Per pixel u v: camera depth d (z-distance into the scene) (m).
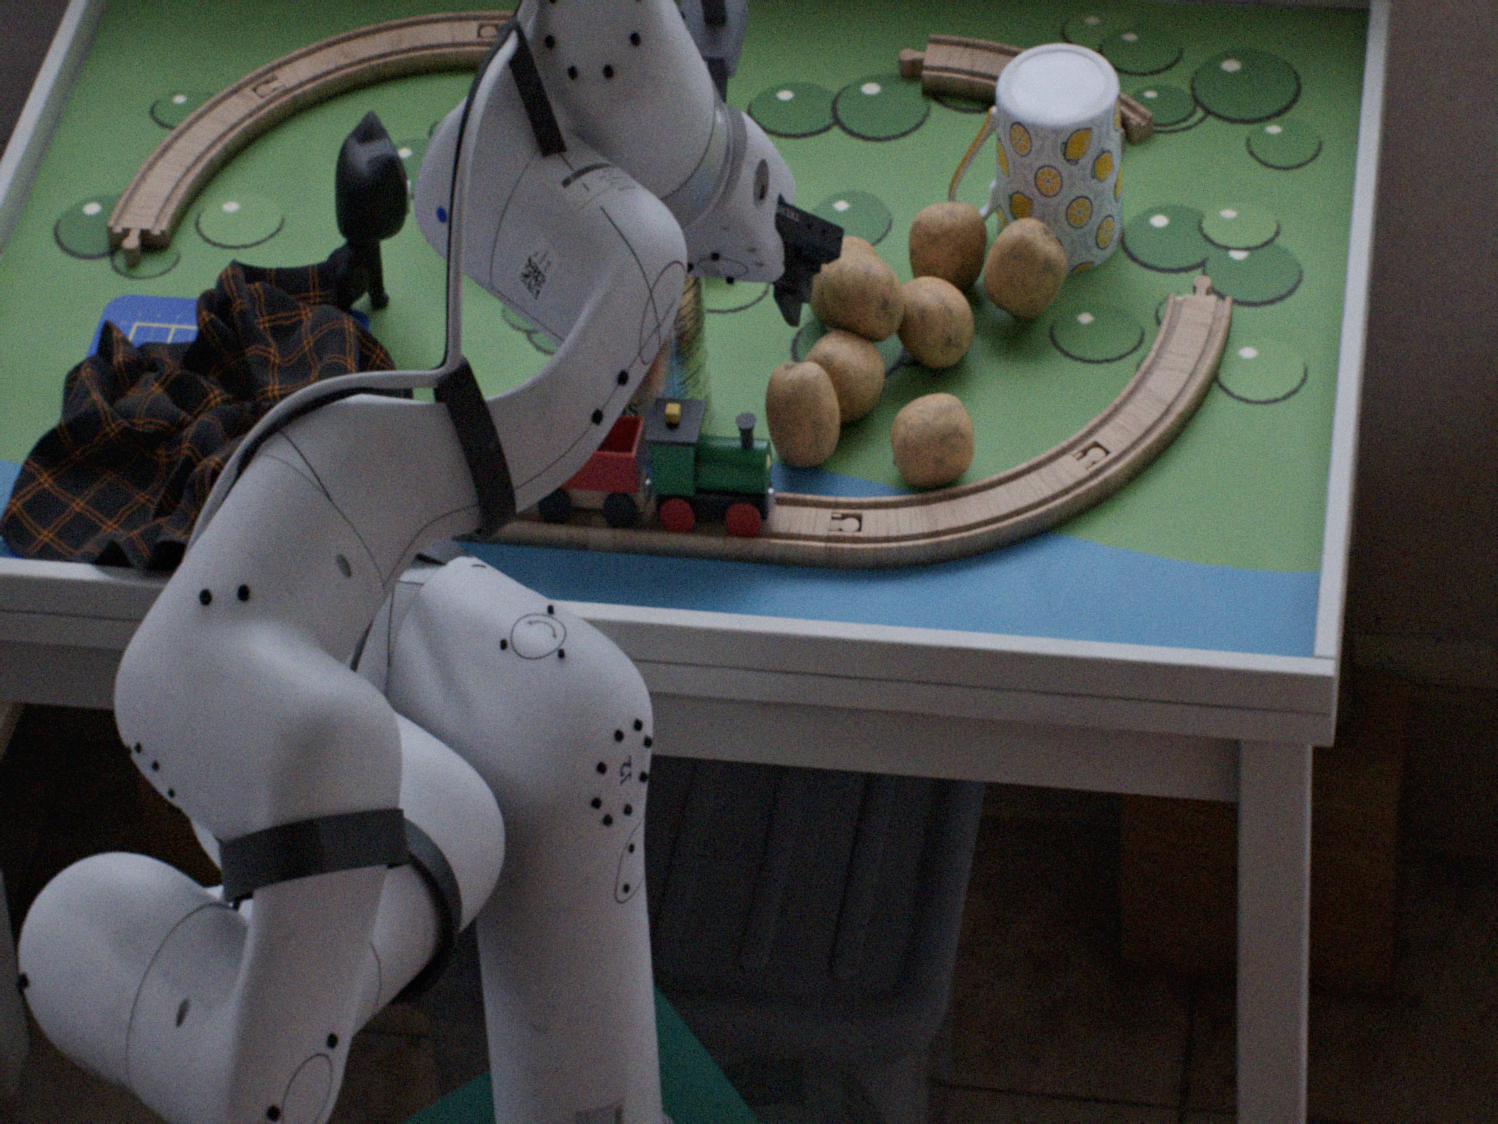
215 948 2.099
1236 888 3.176
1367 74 2.854
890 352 2.727
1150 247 2.783
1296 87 2.890
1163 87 2.899
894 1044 2.858
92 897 2.129
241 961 2.093
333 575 2.111
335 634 2.117
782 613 2.568
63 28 2.985
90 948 2.118
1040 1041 3.193
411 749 2.280
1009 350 2.721
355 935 2.090
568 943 2.376
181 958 2.098
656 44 2.190
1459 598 3.207
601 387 2.159
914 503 2.612
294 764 2.045
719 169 2.304
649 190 2.268
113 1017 2.108
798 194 2.844
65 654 2.656
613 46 2.189
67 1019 2.131
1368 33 2.887
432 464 2.132
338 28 3.006
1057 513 2.600
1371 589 3.217
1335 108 2.871
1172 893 3.190
